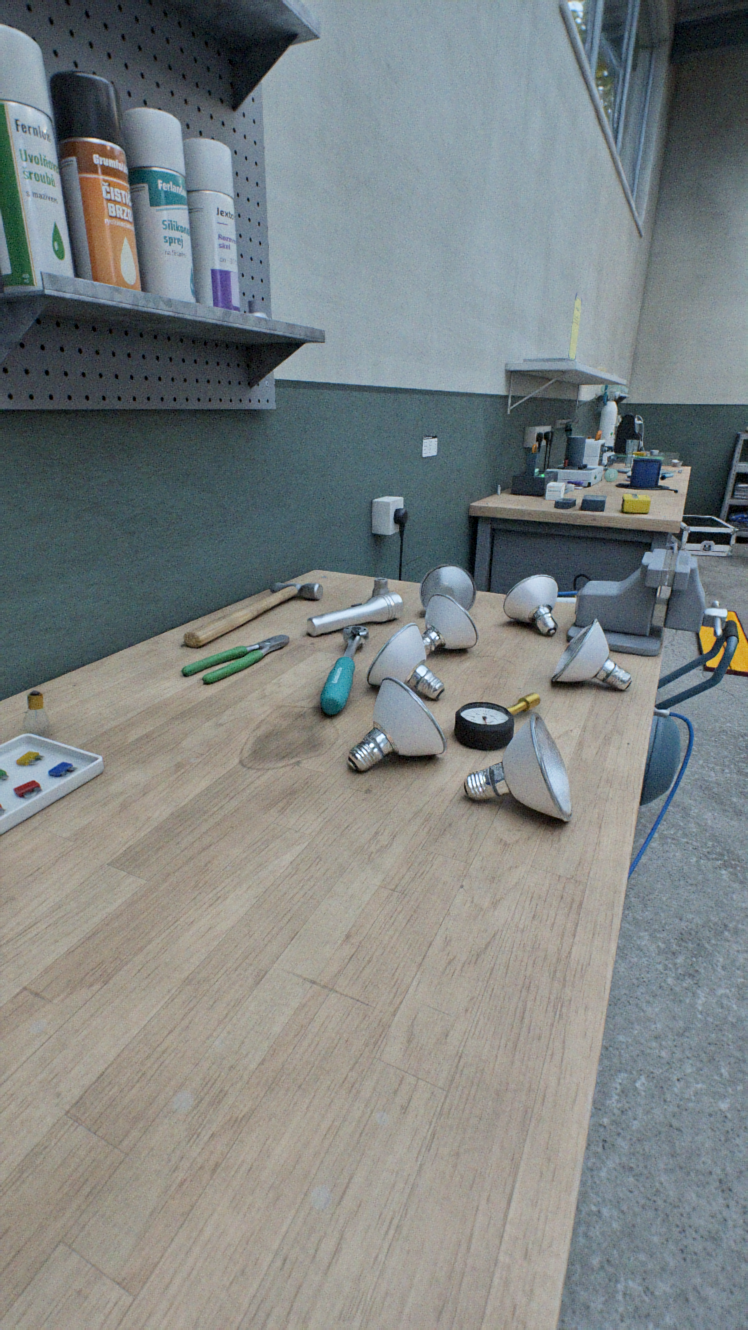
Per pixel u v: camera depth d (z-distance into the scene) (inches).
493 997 14.96
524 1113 12.51
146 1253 10.39
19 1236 10.58
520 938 16.63
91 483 32.12
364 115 48.55
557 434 138.24
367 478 59.77
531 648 36.56
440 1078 13.15
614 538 84.28
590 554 87.77
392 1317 9.70
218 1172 11.50
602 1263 37.98
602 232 144.06
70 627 32.51
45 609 31.01
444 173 63.22
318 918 17.20
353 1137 12.07
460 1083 13.05
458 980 15.39
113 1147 11.86
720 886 68.05
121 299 24.78
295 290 44.60
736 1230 39.58
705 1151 43.76
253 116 36.62
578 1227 39.63
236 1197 11.14
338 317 50.26
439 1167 11.61
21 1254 10.36
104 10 27.40
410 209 58.04
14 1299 9.84
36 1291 9.93
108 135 24.48
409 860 19.43
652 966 58.21
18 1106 12.53
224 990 15.06
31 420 28.64
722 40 186.55
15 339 24.28
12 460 28.17
